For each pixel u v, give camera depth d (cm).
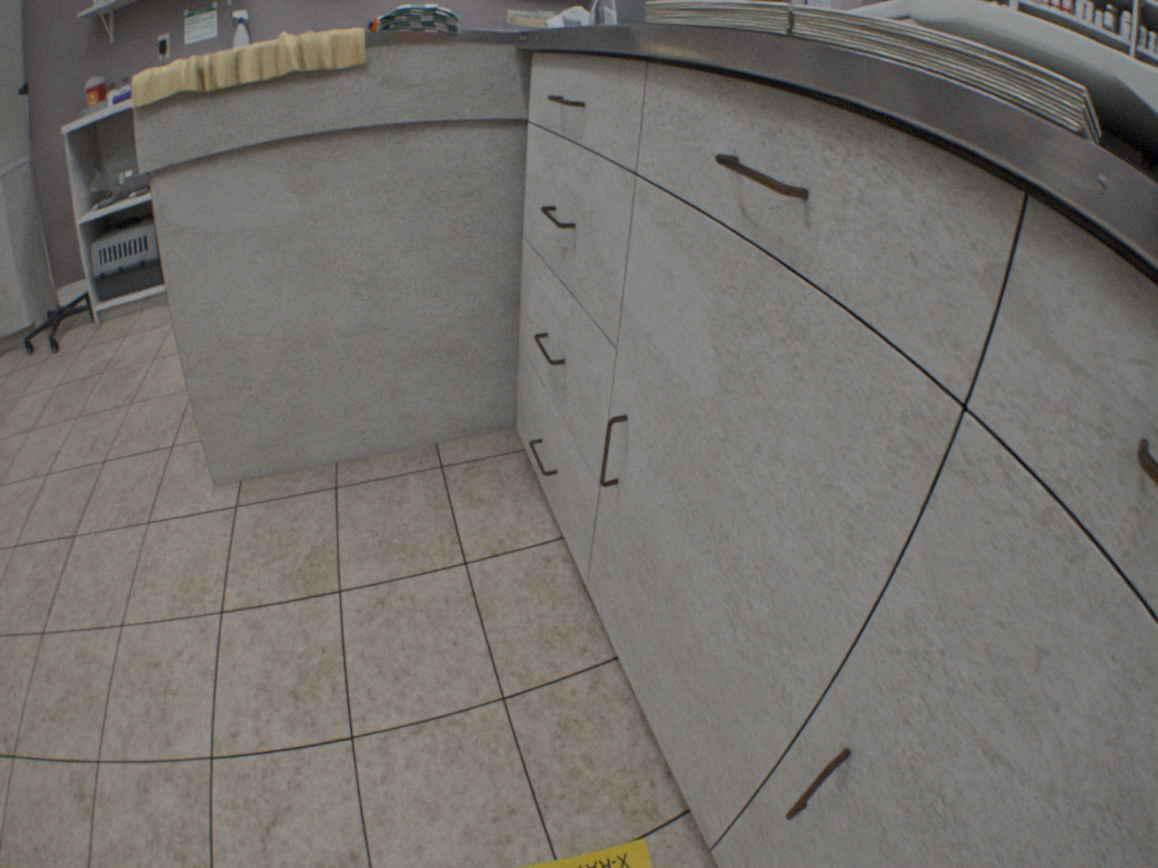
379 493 126.6
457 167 112.1
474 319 132.1
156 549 98.2
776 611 49.2
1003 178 23.1
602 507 90.5
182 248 90.0
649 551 75.4
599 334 83.6
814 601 43.7
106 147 170.3
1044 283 20.2
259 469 123.1
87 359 157.8
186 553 100.0
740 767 56.4
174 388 149.6
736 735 57.0
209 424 110.9
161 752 64.1
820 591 42.9
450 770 77.9
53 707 58.3
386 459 136.7
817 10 31.2
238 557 103.1
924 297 29.7
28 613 69.8
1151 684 12.2
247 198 93.3
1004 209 22.2
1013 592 23.7
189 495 114.1
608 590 92.0
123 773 57.5
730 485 55.3
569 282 93.1
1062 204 18.9
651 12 53.1
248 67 77.4
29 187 146.0
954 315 27.5
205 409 108.7
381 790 72.7
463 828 70.5
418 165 108.1
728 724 58.6
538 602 107.9
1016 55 22.9
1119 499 15.9
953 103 22.7
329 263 109.1
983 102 20.5
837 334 38.5
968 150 23.8
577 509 102.6
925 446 31.1
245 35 182.7
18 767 44.3
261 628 91.0
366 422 131.8
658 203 62.1
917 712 31.6
